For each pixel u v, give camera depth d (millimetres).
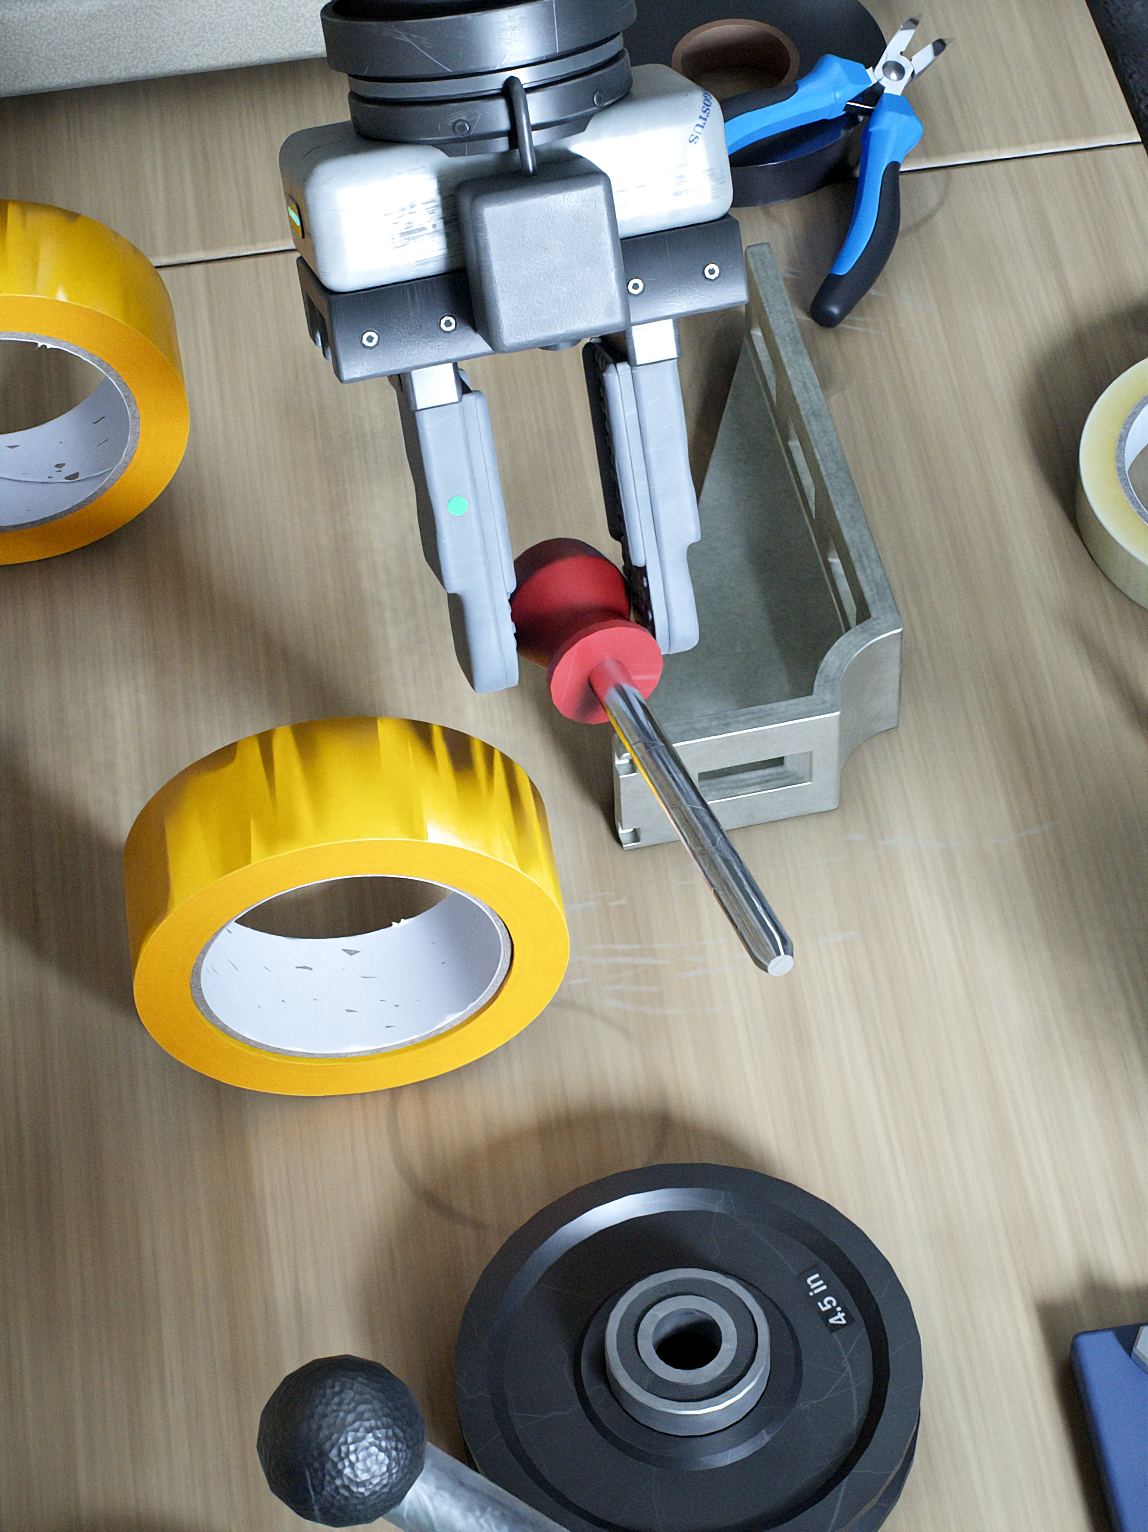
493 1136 973
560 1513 880
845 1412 897
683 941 1009
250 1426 924
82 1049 995
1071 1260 944
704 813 823
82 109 1222
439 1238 955
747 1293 902
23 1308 947
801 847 1026
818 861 1023
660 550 866
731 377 1136
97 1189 968
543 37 801
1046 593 1079
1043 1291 938
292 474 1119
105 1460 920
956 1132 968
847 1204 956
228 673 1072
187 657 1077
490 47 799
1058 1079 977
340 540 1102
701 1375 889
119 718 1064
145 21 1195
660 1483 887
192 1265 953
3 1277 953
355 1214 960
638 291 834
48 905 1024
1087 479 1079
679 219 831
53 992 1007
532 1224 930
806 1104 975
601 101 818
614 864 1025
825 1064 983
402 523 1105
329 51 824
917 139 1171
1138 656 1063
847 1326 912
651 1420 890
